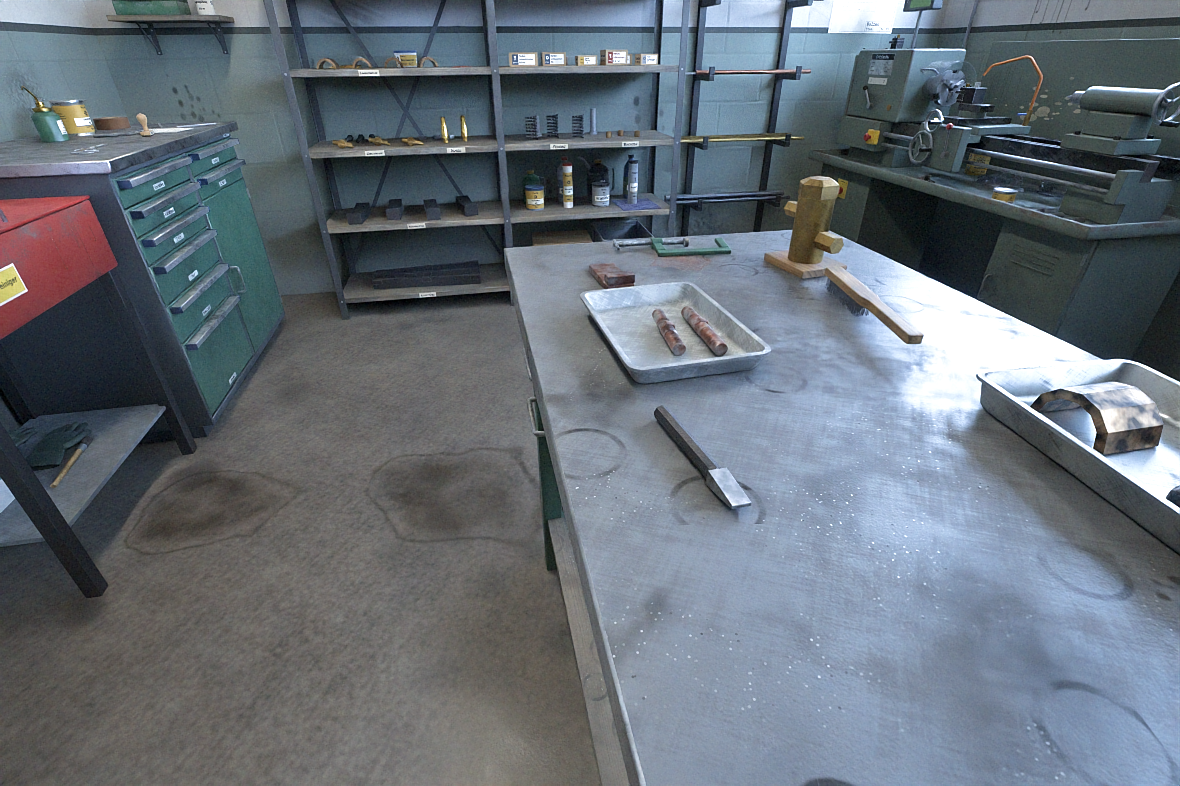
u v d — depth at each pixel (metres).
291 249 3.339
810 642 0.393
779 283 1.006
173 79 2.819
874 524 0.491
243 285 2.469
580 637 1.194
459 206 3.190
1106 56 2.371
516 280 1.026
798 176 3.736
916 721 0.346
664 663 0.381
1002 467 0.558
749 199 3.557
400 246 3.456
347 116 3.052
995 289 2.427
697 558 0.460
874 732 0.341
